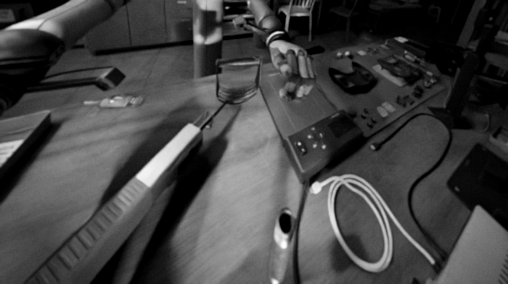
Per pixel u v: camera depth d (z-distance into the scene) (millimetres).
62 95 1125
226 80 487
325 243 225
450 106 452
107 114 351
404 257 222
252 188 269
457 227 256
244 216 239
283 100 433
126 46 1597
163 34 1717
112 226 182
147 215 228
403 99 501
